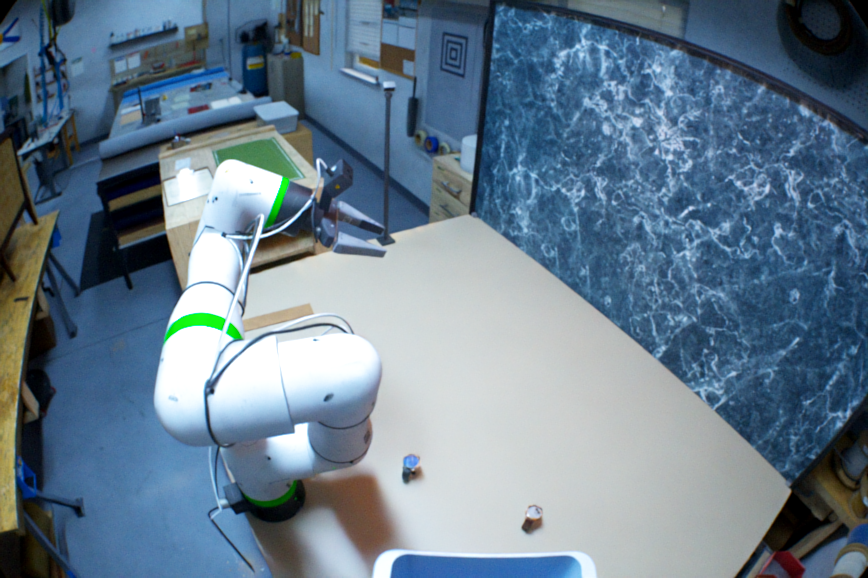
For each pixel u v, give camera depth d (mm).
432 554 602
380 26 3520
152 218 2917
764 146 882
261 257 1770
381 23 3457
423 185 3744
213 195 780
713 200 1079
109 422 1985
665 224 1251
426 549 918
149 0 4845
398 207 3929
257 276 1651
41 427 1833
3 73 5383
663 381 1345
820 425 885
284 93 5491
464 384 1315
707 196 1092
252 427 495
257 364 500
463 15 2572
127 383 2216
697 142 1061
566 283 1714
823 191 766
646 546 907
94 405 2048
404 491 1036
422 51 3101
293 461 836
